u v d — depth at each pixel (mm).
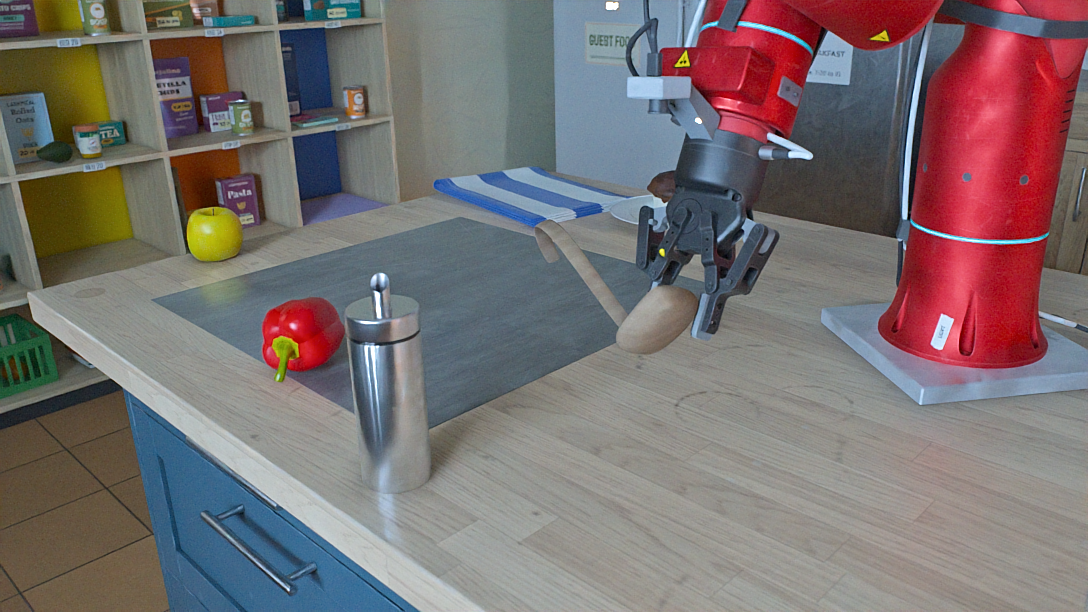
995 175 791
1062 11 722
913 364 848
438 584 591
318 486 701
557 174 1722
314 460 738
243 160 3369
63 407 2798
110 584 1995
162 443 1204
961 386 807
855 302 1054
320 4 3142
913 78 832
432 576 596
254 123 3231
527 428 782
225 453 799
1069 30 731
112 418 2737
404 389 662
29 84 2825
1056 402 810
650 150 3644
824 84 3038
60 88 2891
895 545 617
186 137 3028
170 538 1297
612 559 608
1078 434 755
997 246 812
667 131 3557
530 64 4406
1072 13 725
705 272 736
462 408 818
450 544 627
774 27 709
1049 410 796
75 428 2681
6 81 2777
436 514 662
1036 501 664
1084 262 2784
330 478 711
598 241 1303
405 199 4046
